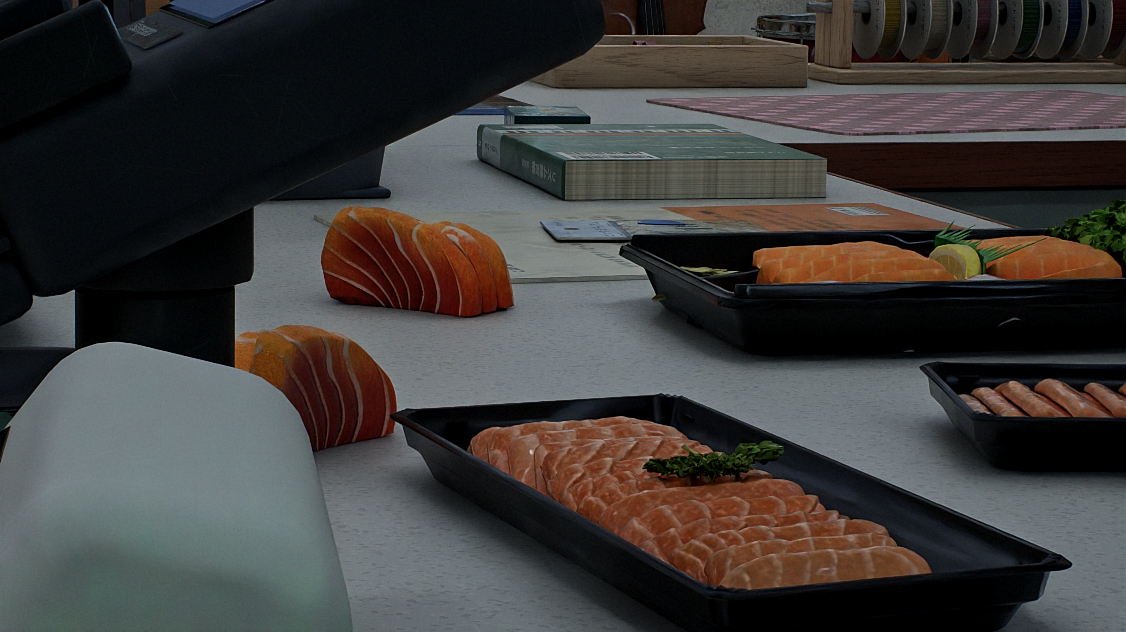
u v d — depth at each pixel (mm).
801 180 1479
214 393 316
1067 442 789
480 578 663
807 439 837
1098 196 1870
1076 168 1853
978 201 1846
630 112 2008
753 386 923
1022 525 729
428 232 1060
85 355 327
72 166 501
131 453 272
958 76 2359
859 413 879
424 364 953
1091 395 856
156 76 503
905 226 1348
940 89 2296
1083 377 873
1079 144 1851
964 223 1383
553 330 1030
